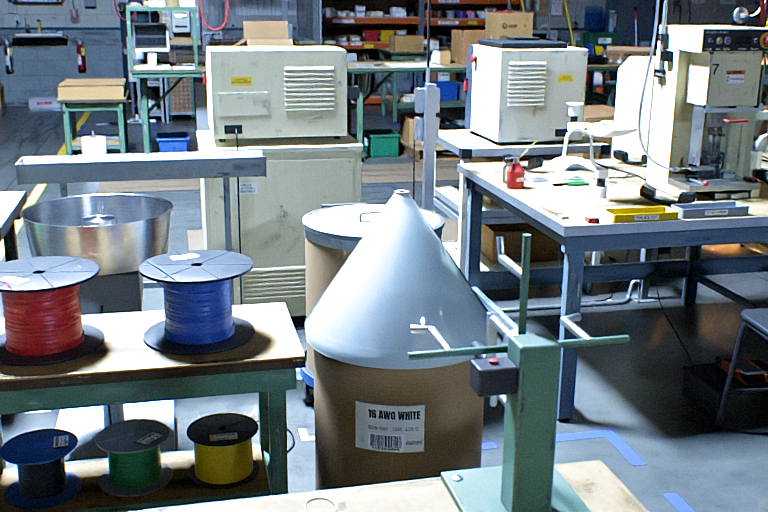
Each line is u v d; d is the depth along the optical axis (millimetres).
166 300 2427
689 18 14444
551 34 13587
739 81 3480
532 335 1262
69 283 2284
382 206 3645
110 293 2905
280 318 2638
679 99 3610
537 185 3817
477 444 2693
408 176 7937
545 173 4076
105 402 2315
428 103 3952
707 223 3264
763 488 2952
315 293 3350
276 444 2455
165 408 3321
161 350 2379
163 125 10878
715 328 4375
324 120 4130
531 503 1287
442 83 11421
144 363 2309
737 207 3306
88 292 2888
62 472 2498
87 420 3222
